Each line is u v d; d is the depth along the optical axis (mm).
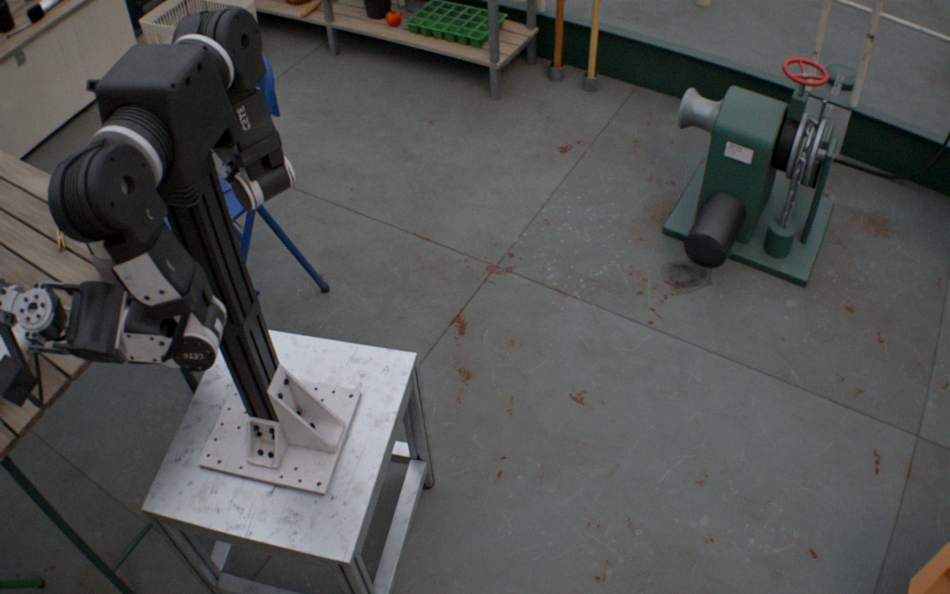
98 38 2971
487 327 2219
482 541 1797
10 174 1629
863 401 1992
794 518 1784
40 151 2916
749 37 3244
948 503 1763
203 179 1005
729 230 2189
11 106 2710
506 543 1791
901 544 1706
